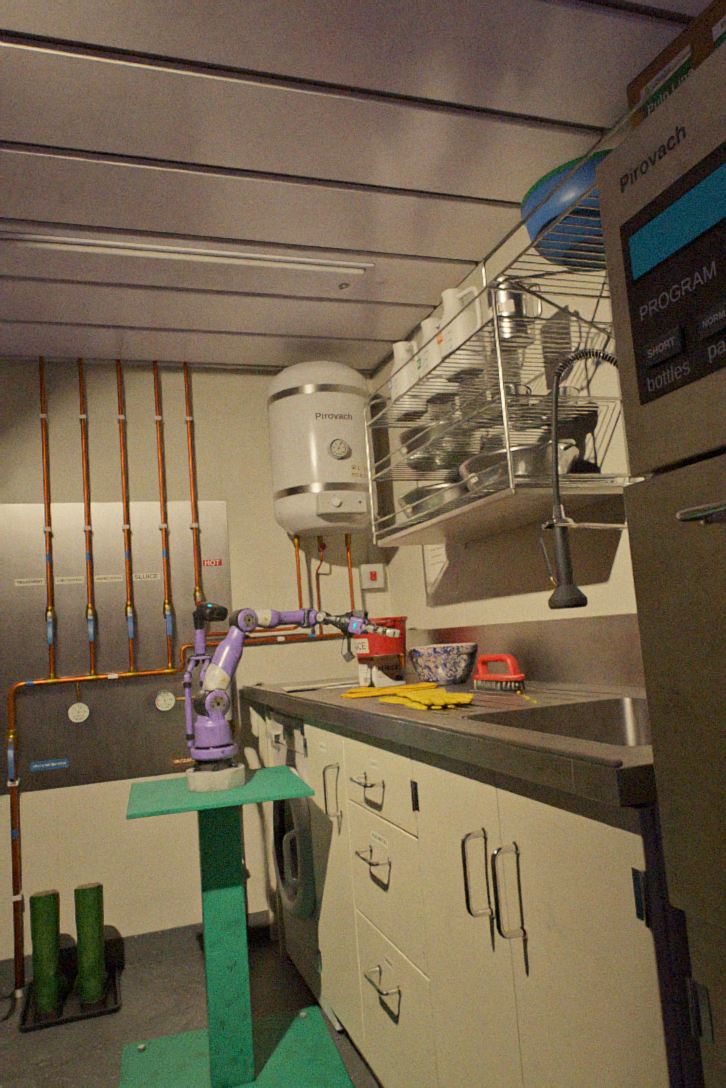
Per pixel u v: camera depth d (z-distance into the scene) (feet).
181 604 9.399
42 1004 7.501
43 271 6.946
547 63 4.935
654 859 2.686
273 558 9.841
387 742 5.017
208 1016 6.246
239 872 6.341
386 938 5.193
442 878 4.278
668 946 2.670
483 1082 3.898
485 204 6.563
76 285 7.417
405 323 8.929
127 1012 7.624
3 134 5.211
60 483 9.144
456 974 4.153
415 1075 4.772
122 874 8.835
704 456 2.381
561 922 3.174
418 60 4.824
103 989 7.772
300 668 9.776
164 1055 6.674
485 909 3.724
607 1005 2.901
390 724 4.719
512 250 7.024
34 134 5.234
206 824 6.321
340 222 6.643
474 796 3.873
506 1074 3.667
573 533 6.299
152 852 8.964
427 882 4.480
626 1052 2.804
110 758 8.934
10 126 5.138
